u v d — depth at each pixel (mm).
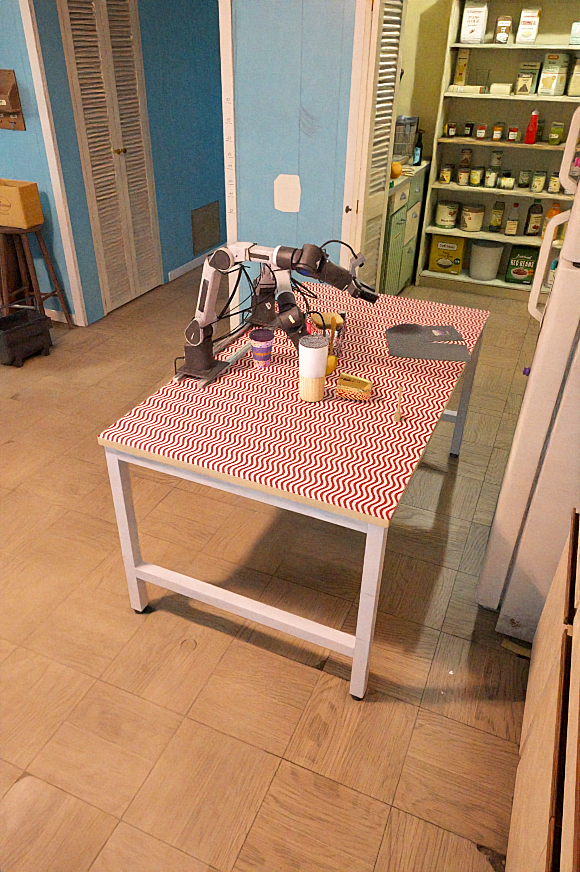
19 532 2448
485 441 3062
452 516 2575
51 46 3413
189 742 1734
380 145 2820
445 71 4184
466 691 1885
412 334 2365
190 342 1971
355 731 1770
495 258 4705
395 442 1734
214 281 1856
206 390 1970
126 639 2024
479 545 2430
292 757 1701
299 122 2985
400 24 2648
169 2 4224
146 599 2107
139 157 4299
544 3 4057
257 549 2389
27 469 2801
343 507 1489
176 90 4507
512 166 4577
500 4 4148
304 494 1529
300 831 1546
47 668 1928
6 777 1647
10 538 2419
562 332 1508
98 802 1597
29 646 1996
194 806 1592
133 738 1742
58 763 1680
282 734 1758
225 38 2922
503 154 4562
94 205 3993
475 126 4546
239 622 2090
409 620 2110
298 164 3085
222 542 2418
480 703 1852
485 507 2628
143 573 1981
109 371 3628
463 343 2309
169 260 4911
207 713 1809
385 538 1529
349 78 2806
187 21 4446
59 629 2054
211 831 1543
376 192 2941
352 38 2725
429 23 4353
